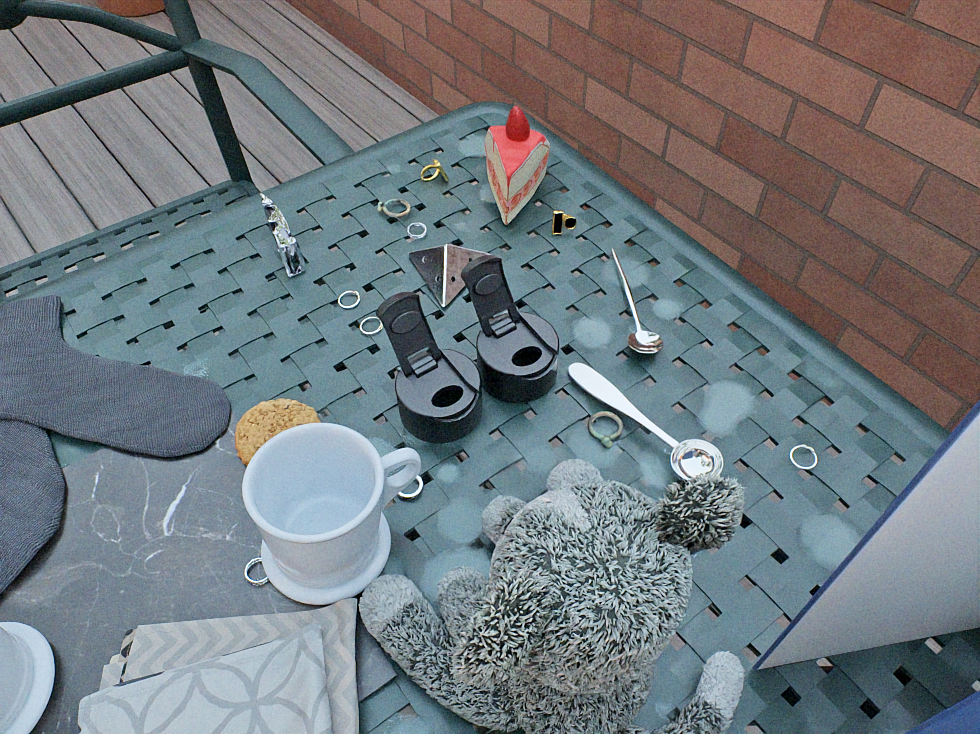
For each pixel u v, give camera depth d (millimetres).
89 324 690
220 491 575
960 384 1237
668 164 1512
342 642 485
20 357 647
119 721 463
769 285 1462
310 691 464
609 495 356
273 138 2077
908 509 317
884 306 1277
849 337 1371
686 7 1286
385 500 533
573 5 1496
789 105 1225
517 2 1625
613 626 322
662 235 749
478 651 307
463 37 1850
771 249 1411
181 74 2286
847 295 1326
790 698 543
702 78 1336
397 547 549
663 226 757
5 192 1953
